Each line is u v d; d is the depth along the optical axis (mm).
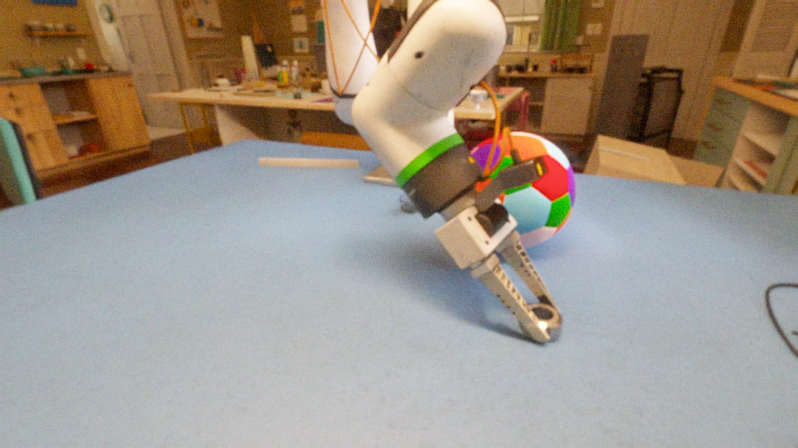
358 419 369
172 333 486
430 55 383
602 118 3104
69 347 467
